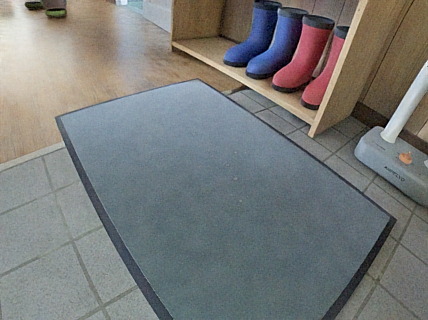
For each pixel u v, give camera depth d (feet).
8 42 4.102
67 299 1.166
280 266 1.467
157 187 1.832
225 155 2.195
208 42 4.170
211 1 3.977
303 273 1.441
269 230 1.663
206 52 3.722
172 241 1.519
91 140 2.135
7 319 1.045
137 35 4.811
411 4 2.150
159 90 2.963
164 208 1.700
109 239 1.484
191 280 1.346
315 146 2.512
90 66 3.414
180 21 3.874
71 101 2.633
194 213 1.701
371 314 1.275
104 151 2.049
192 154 2.153
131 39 4.563
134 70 3.405
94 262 1.354
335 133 2.769
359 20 1.752
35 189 1.672
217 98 2.966
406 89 2.489
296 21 2.834
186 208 1.724
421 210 1.983
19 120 2.271
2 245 1.313
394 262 1.556
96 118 2.395
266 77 3.173
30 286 1.175
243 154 2.235
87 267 1.323
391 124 2.274
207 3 3.957
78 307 1.147
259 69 3.042
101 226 1.547
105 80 3.094
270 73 3.184
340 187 2.063
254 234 1.628
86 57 3.686
